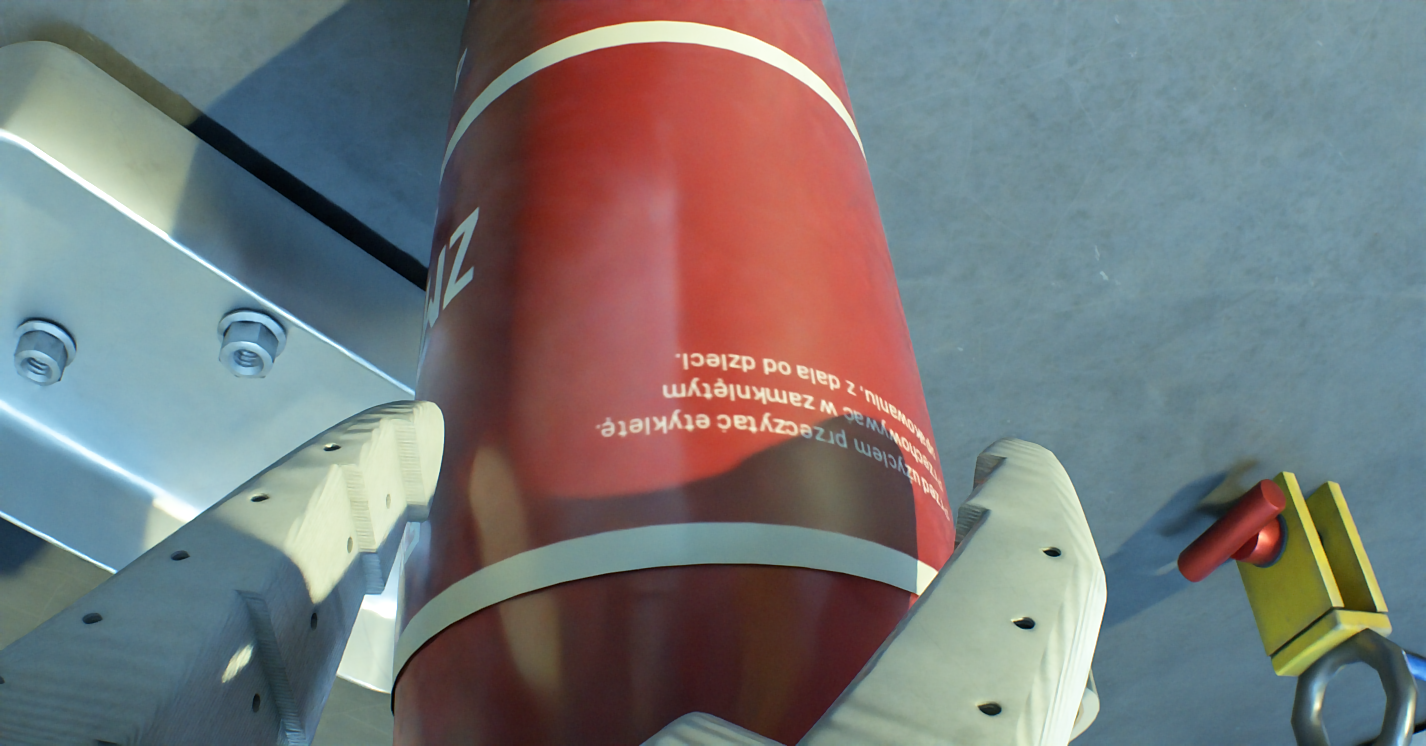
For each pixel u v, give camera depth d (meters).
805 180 0.146
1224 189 0.272
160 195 0.206
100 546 0.284
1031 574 0.087
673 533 0.107
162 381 0.275
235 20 0.215
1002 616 0.082
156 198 0.205
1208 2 0.231
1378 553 0.426
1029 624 0.082
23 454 0.276
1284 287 0.301
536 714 0.098
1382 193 0.277
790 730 0.096
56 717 0.066
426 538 0.121
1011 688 0.075
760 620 0.102
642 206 0.134
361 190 0.251
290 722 0.089
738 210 0.136
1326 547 0.373
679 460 0.112
